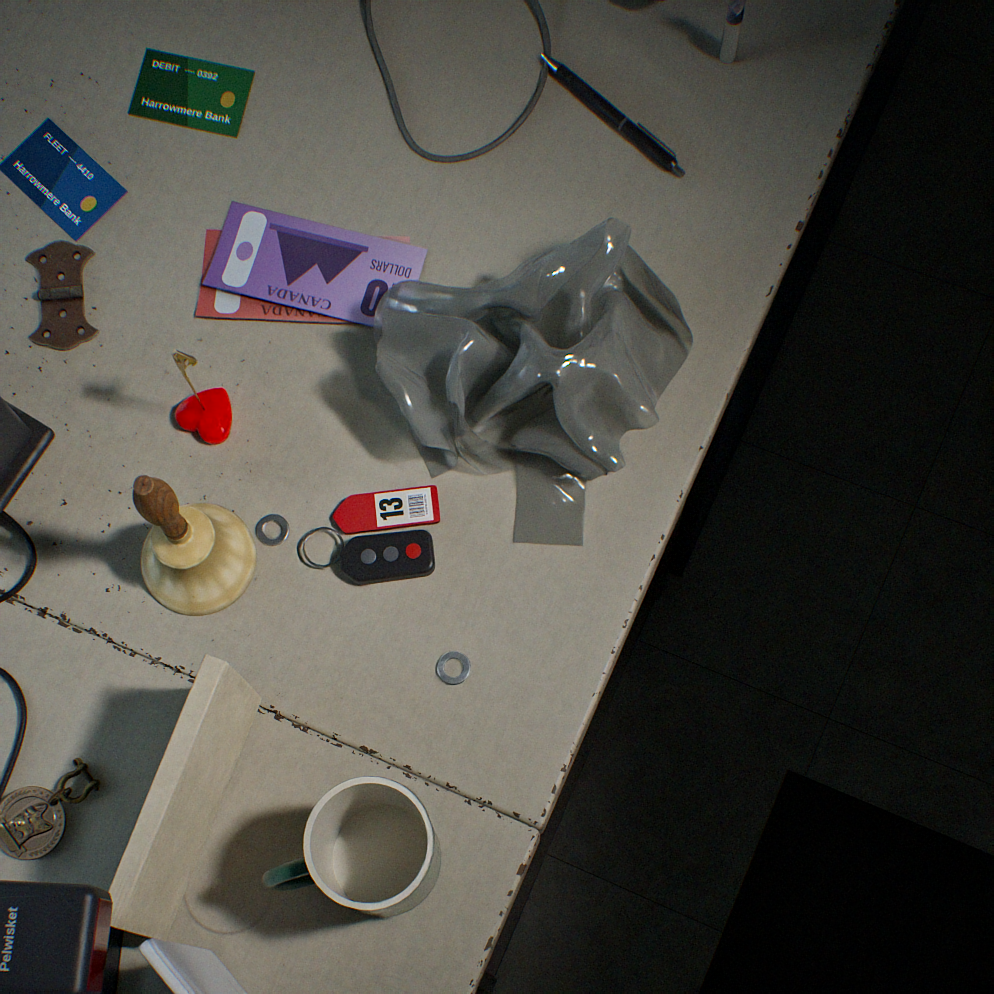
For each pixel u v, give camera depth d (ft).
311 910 3.436
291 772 3.507
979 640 6.605
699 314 3.680
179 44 3.927
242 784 3.509
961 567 6.678
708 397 3.634
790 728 6.577
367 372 3.706
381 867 3.426
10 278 3.821
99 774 3.537
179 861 3.336
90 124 3.896
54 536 3.669
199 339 3.754
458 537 3.602
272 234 3.794
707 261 3.707
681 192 3.750
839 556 6.725
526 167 3.793
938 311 6.935
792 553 6.742
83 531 3.667
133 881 3.124
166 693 3.567
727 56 3.780
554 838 6.543
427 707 3.518
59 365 3.763
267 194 3.824
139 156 3.869
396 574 3.550
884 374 6.890
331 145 3.841
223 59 3.910
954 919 6.329
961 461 6.780
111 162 3.871
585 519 3.590
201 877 3.469
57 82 3.927
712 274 3.699
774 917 6.376
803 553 6.739
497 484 3.623
